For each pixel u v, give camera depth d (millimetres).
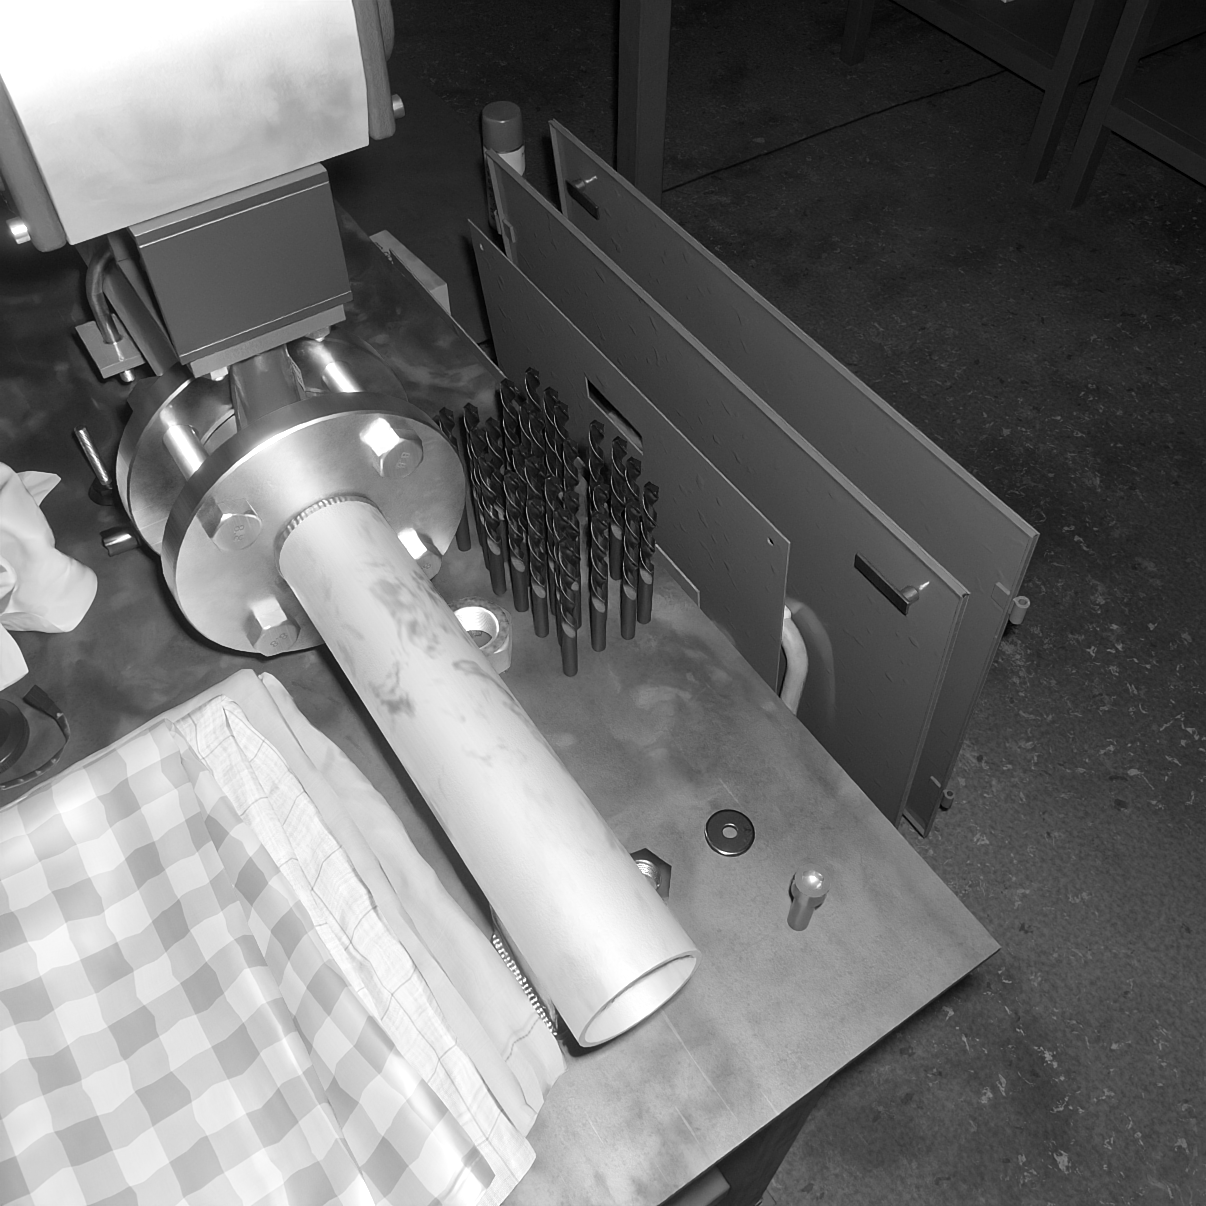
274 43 415
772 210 2257
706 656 717
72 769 649
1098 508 1787
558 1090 562
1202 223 2237
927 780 1293
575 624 668
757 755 675
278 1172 519
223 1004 559
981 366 1984
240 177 450
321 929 580
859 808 654
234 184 451
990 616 999
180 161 427
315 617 570
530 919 464
